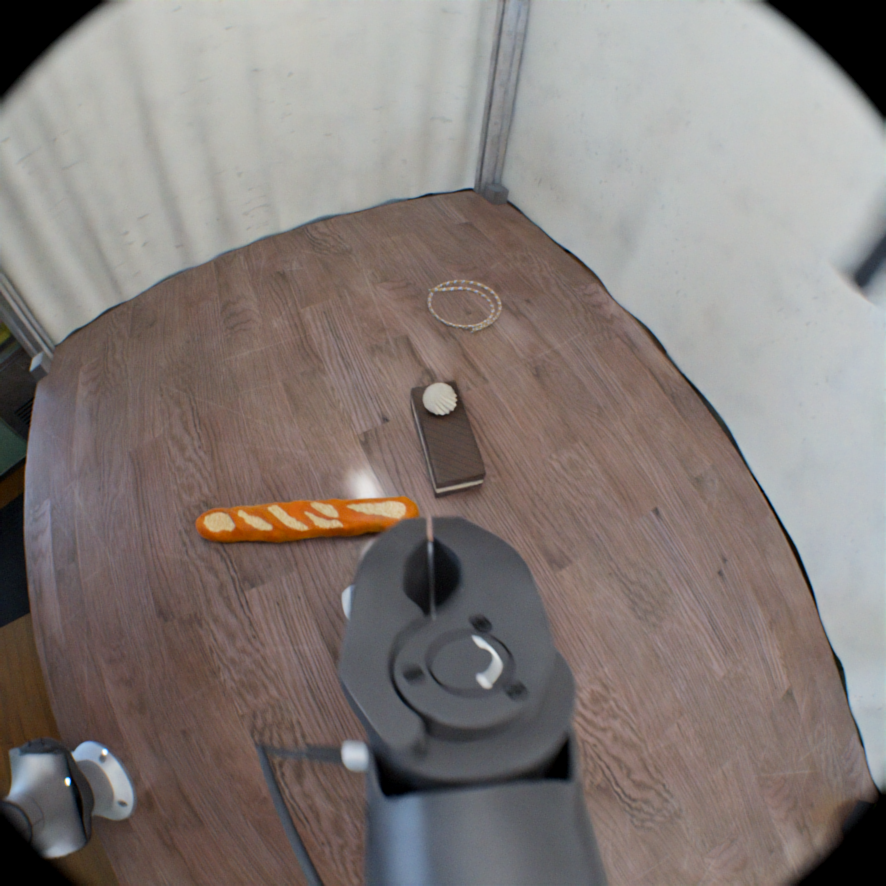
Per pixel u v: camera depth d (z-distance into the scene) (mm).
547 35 385
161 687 319
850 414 291
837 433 319
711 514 451
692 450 495
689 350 531
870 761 231
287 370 515
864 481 289
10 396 896
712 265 424
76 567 364
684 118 311
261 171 542
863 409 270
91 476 424
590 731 332
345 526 402
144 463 440
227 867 219
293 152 541
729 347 459
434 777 79
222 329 548
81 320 549
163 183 450
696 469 481
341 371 517
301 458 458
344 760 111
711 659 363
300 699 337
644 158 422
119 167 372
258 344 535
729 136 277
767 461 452
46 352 498
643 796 286
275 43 329
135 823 220
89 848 527
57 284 452
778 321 363
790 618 379
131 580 371
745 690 338
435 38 419
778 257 315
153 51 239
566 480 463
